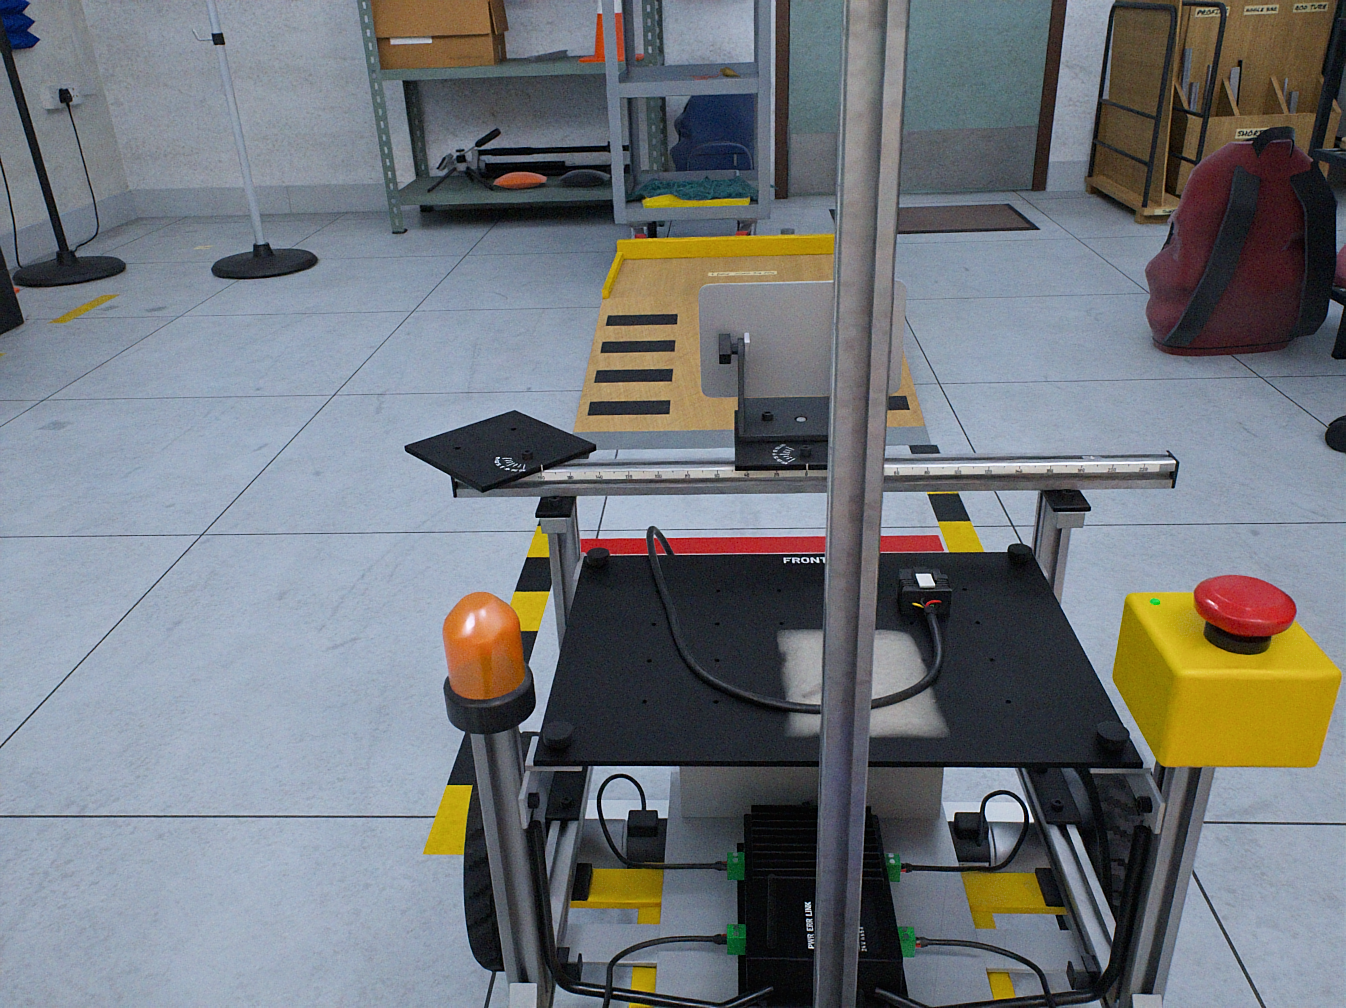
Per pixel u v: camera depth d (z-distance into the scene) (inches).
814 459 28.22
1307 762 18.39
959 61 142.67
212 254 132.73
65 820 41.97
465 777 43.23
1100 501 63.16
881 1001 24.58
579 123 148.38
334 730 46.35
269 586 57.84
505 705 20.06
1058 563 29.18
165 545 62.65
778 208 145.61
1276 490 63.58
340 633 53.33
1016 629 25.68
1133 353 86.54
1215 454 68.48
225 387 87.53
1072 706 22.96
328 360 92.95
